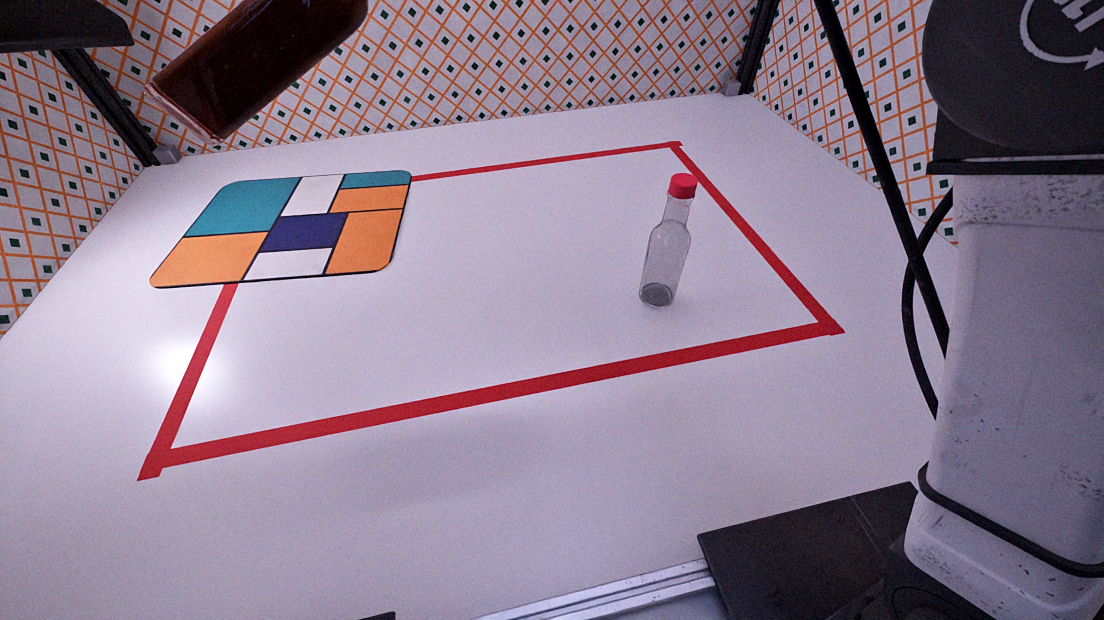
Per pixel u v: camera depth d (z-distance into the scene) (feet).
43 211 2.001
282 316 1.780
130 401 1.522
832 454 1.322
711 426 1.396
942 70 0.380
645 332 1.668
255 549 1.187
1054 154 0.368
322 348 1.659
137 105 2.500
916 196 2.093
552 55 2.771
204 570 1.156
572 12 2.615
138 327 1.760
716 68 3.061
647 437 1.376
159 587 1.132
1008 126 0.358
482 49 2.661
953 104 0.383
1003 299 0.460
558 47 2.743
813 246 1.985
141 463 1.365
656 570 1.071
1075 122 0.326
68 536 1.223
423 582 1.122
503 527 1.207
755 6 2.810
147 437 1.425
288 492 1.290
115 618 1.088
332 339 1.688
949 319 1.669
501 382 1.532
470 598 1.096
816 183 2.338
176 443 1.408
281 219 2.232
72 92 2.259
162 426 1.450
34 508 1.279
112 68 2.351
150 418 1.473
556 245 2.042
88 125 2.320
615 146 2.681
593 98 3.035
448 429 1.414
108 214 2.327
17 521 1.255
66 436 1.436
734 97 3.129
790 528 1.107
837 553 1.066
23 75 2.019
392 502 1.262
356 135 2.882
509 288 1.854
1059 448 0.471
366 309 1.793
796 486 1.260
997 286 0.458
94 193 2.284
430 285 1.880
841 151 2.470
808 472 1.287
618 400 1.470
